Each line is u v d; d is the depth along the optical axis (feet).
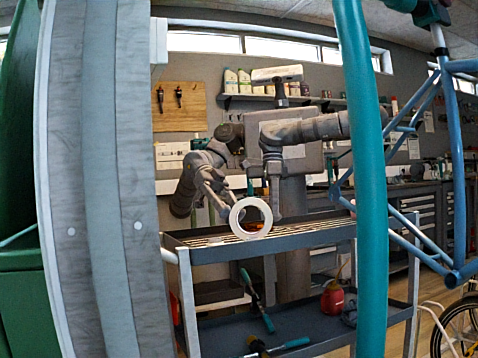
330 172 10.768
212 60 9.701
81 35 1.185
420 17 2.091
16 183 1.906
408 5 1.926
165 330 1.300
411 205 9.656
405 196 9.545
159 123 9.080
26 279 1.469
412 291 3.433
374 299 1.720
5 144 1.593
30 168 2.343
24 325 1.448
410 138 12.744
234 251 2.592
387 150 12.206
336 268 9.397
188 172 3.719
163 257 2.444
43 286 1.503
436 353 4.270
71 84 1.177
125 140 1.258
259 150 4.765
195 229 3.684
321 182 11.024
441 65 2.113
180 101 9.081
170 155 9.232
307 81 10.903
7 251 1.456
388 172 11.964
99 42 1.220
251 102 10.142
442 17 2.011
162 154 9.151
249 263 9.031
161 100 8.874
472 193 14.675
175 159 9.283
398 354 5.587
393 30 11.385
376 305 1.720
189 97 9.393
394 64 12.561
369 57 1.711
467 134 14.599
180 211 4.386
